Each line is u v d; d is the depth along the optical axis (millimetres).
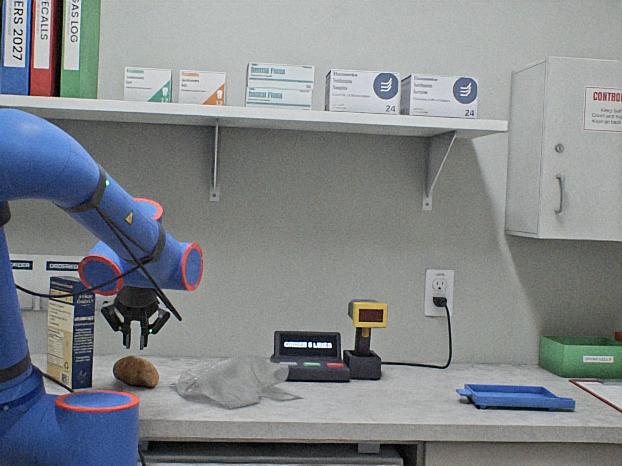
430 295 2104
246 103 1855
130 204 1215
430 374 1955
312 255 2078
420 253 2105
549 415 1614
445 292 2107
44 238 2013
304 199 2072
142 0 2017
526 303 2137
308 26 2058
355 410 1591
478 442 1556
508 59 2111
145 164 2031
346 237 2085
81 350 1668
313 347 1932
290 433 1496
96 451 1174
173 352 2053
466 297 2121
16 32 1740
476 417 1576
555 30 2120
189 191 2043
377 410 1598
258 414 1533
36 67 1747
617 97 1897
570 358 1980
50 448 1186
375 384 1824
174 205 2041
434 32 2090
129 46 2018
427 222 2104
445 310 2109
